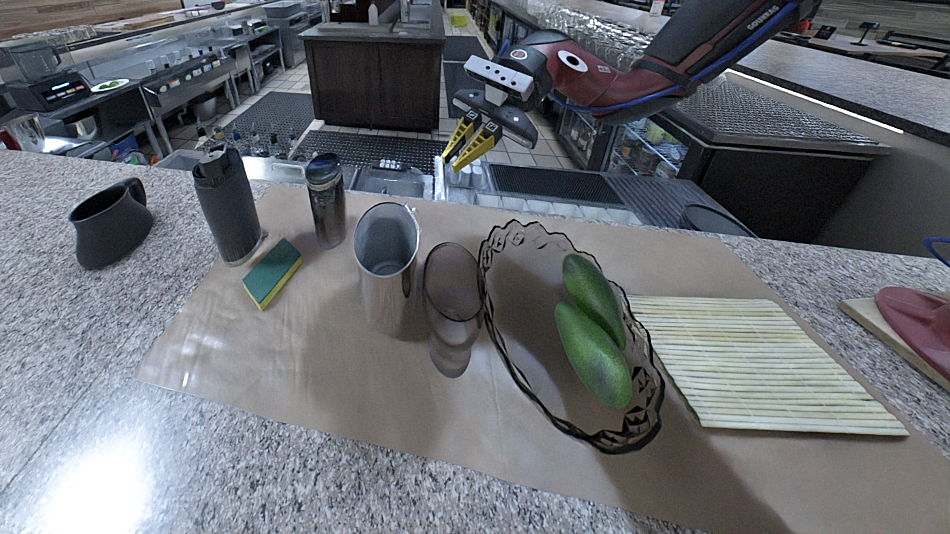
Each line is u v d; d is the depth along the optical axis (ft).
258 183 2.002
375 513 0.792
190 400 1.003
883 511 0.783
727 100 3.725
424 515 0.788
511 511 0.792
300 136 7.419
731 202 3.344
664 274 1.382
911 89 3.288
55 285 1.374
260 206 1.807
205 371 1.072
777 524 0.767
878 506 0.790
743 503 0.797
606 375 0.909
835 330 1.167
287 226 1.665
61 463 0.879
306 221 1.696
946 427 0.923
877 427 0.907
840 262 1.428
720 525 0.767
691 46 1.013
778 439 0.903
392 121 7.328
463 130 1.085
